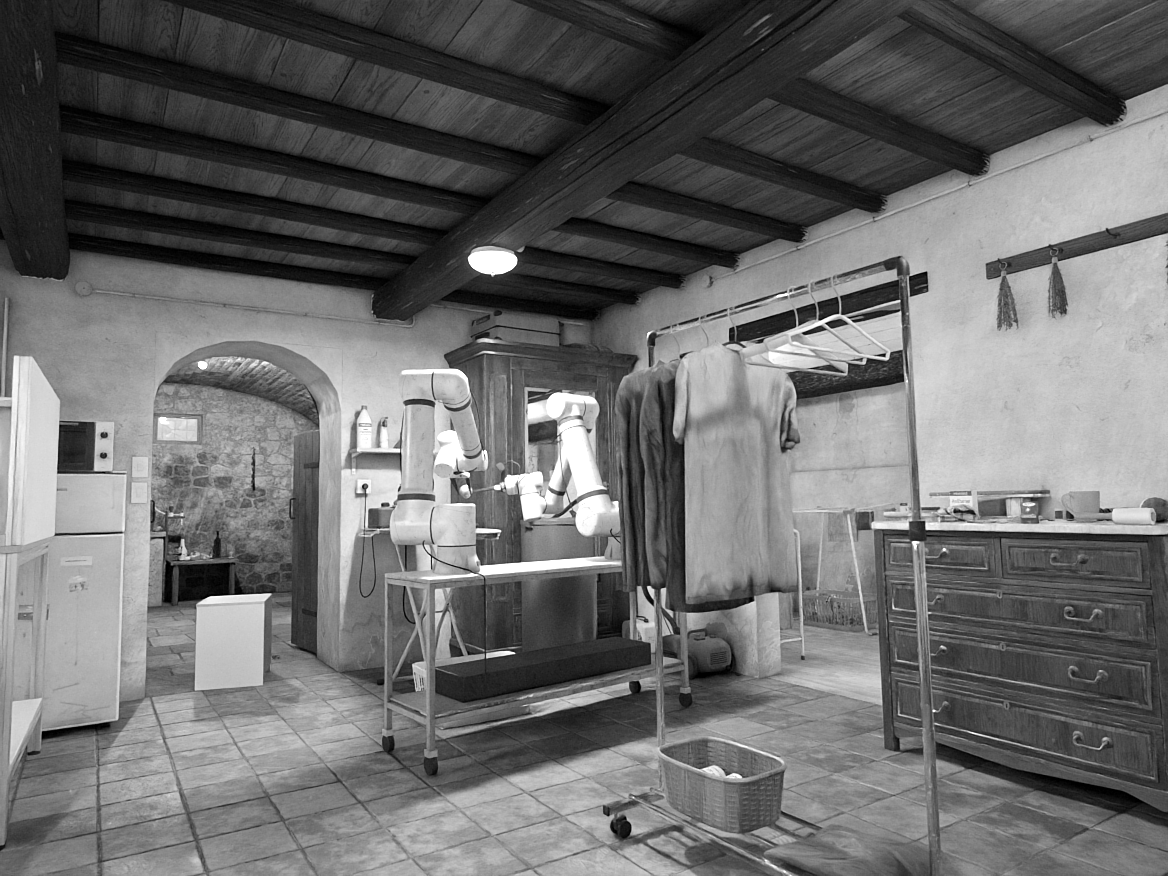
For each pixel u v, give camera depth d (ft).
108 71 7.904
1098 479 9.472
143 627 13.567
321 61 8.217
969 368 10.917
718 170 11.116
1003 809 8.035
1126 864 6.791
